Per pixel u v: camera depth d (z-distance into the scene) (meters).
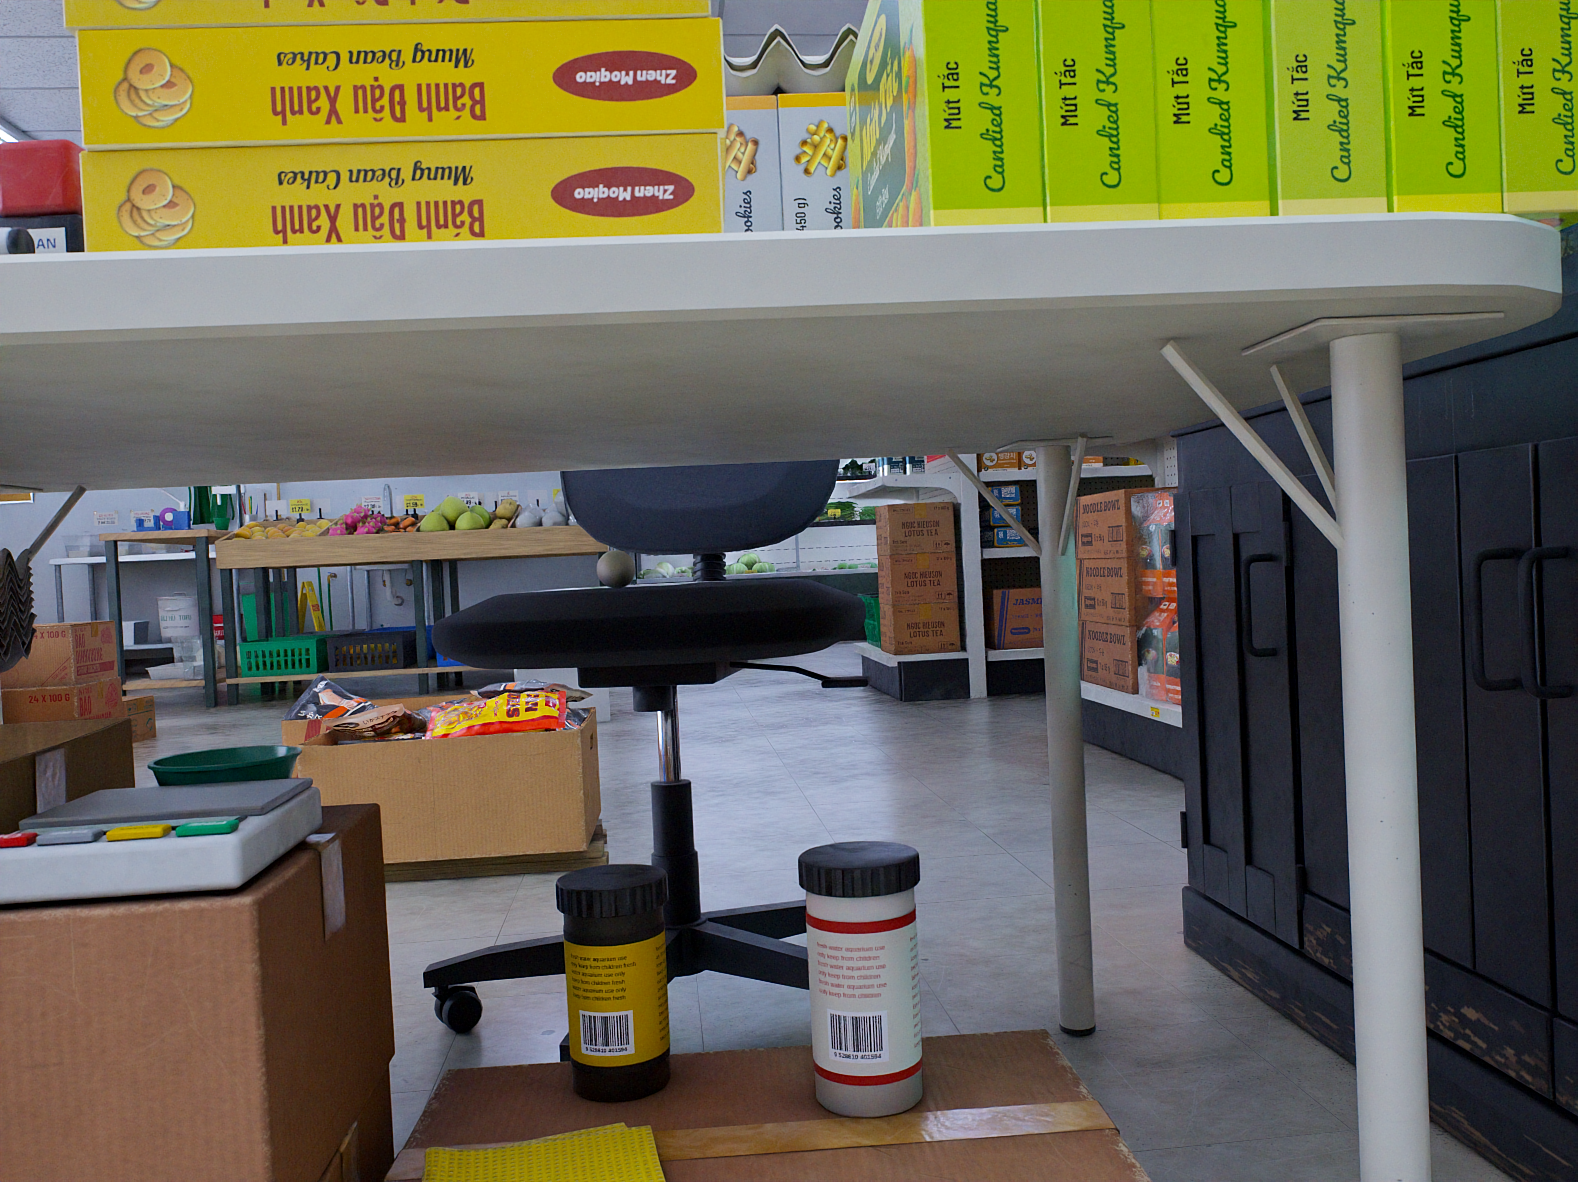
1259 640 1.563
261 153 0.673
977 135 0.677
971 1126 0.941
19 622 1.364
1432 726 1.210
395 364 0.750
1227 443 1.655
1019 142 0.679
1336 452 0.798
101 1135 0.708
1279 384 0.908
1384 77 0.696
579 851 2.478
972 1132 0.931
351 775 2.412
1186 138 0.686
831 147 1.025
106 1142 0.708
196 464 1.294
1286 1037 1.485
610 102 0.680
